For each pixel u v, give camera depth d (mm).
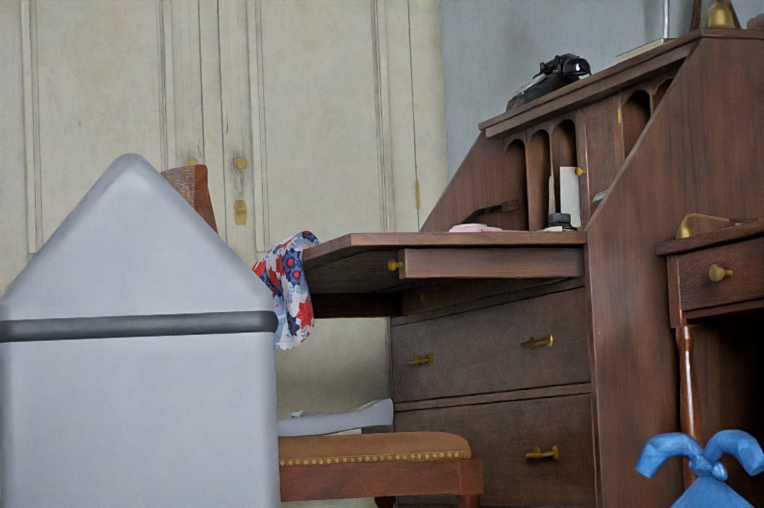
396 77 4914
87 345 2621
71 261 2630
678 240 3068
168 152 4678
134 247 2640
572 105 3731
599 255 3136
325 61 4850
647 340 3149
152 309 2633
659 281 3168
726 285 2956
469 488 3226
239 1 4792
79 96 4625
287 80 4810
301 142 4805
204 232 2654
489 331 3499
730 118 3247
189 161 4673
